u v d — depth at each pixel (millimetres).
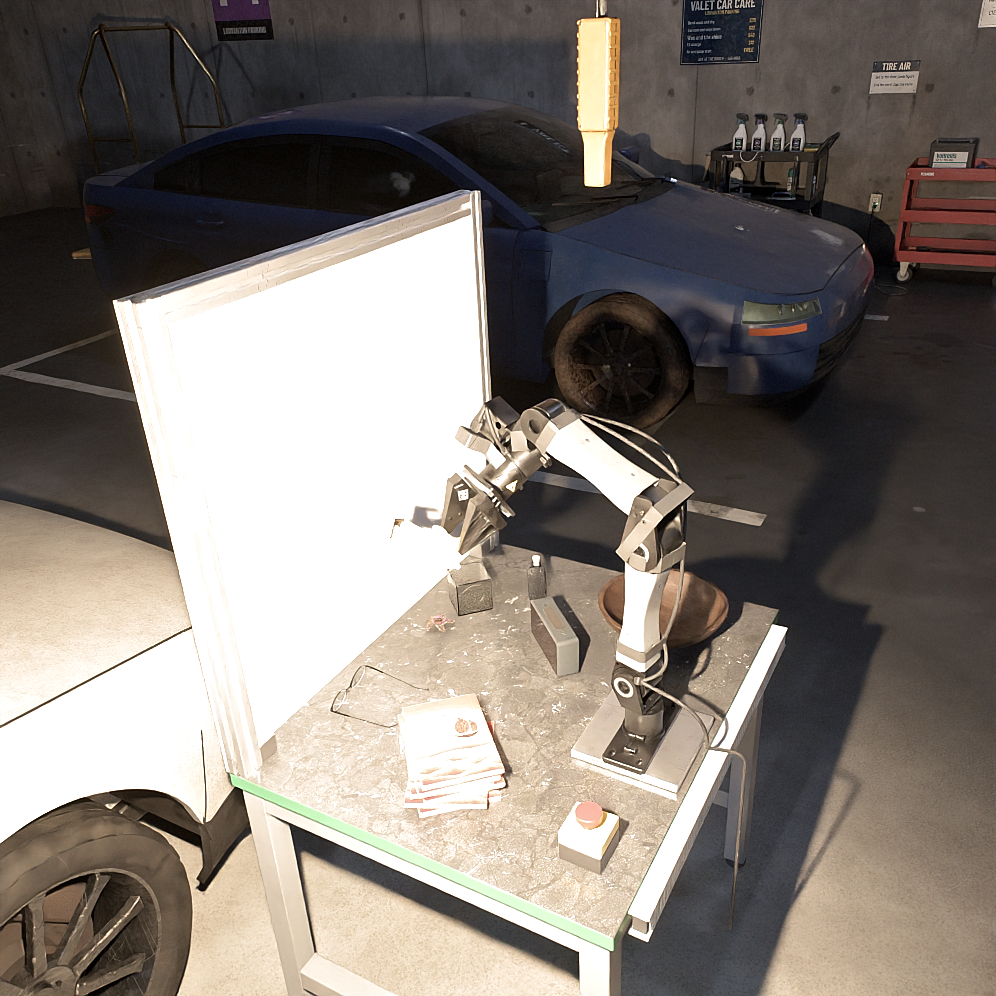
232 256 5216
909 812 2353
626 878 1353
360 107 5044
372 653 1860
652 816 1453
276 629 1619
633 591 1447
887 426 4450
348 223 4809
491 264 4457
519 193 6020
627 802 1481
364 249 1569
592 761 1555
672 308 4119
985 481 3907
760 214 4888
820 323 4110
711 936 2066
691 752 1552
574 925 1298
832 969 1987
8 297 7424
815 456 4196
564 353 4463
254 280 1374
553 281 4328
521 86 7833
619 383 4424
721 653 1808
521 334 4529
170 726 1796
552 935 1349
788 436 4402
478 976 2005
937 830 2300
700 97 7190
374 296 1683
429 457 1950
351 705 1721
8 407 5224
